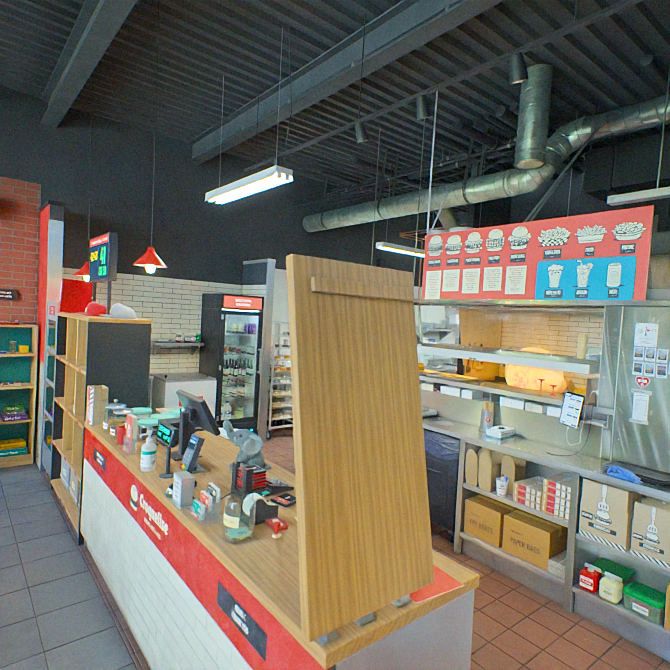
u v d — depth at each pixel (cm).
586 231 328.1
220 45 392.4
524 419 358.5
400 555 137.1
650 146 459.8
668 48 362.6
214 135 566.6
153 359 605.6
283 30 361.9
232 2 334.3
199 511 188.6
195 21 363.2
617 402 310.0
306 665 126.0
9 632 252.9
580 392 344.7
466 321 629.7
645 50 368.5
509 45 365.6
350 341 133.9
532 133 391.4
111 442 287.0
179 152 609.1
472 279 398.3
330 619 119.6
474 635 268.9
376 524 132.6
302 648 127.6
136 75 453.0
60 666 231.3
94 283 415.2
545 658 255.1
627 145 475.1
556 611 297.0
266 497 214.8
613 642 272.4
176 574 198.7
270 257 703.1
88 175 546.4
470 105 466.4
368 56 355.8
